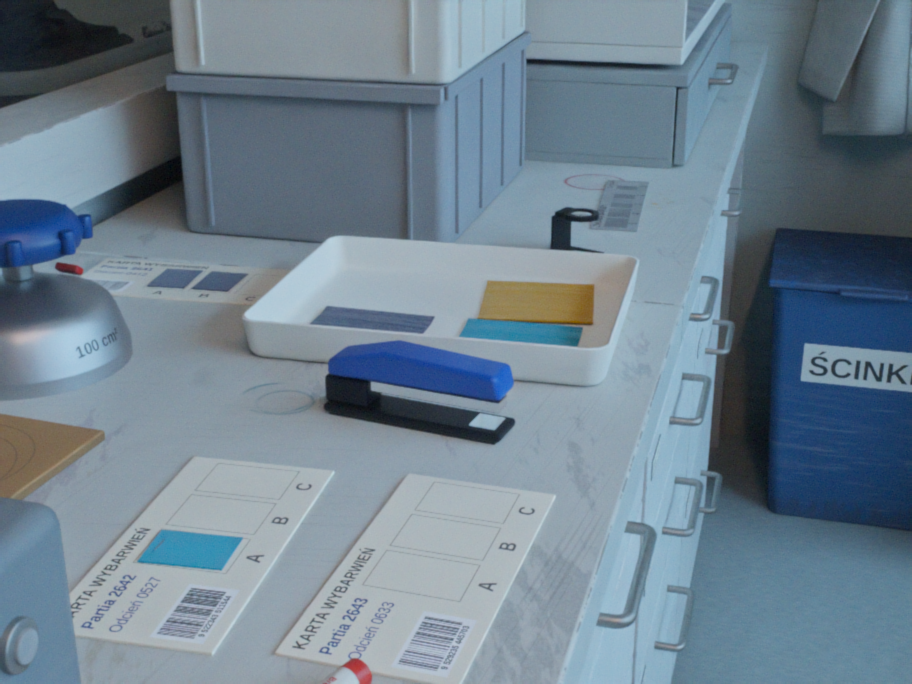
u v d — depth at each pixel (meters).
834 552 2.481
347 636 0.676
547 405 0.954
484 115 1.395
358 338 1.008
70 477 0.849
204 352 1.054
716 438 2.893
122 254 1.301
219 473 0.849
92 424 0.925
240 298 1.170
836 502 2.569
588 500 0.817
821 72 2.546
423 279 1.212
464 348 0.989
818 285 2.382
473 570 0.736
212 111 1.309
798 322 2.432
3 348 0.958
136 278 1.224
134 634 0.678
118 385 0.991
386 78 1.244
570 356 0.971
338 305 1.146
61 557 0.513
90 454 0.881
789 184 2.725
